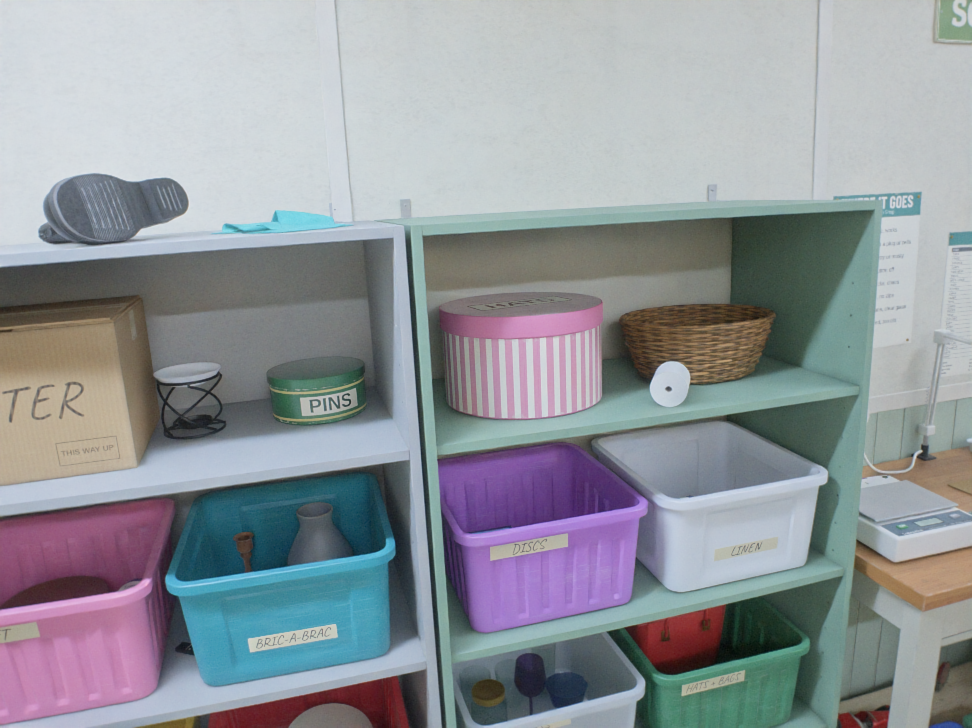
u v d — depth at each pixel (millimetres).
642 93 1612
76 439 1103
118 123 1347
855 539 1454
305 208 1472
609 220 1162
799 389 1383
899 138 1821
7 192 1321
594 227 1638
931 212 1898
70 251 963
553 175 1597
